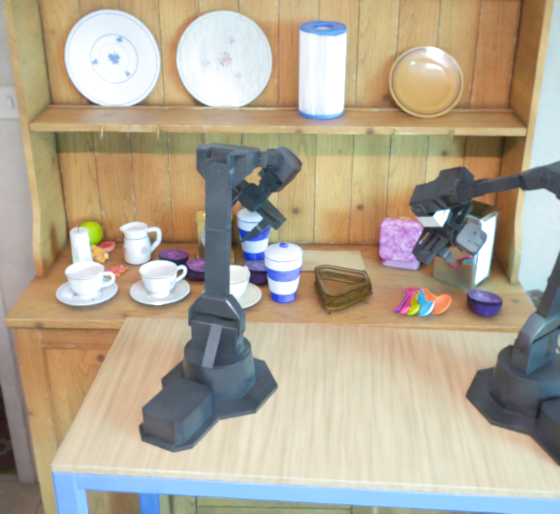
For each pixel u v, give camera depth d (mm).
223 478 1230
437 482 1211
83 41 1855
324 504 1950
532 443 1297
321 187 2019
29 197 2089
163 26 1851
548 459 1261
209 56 1871
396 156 1978
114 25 1840
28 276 2194
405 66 1857
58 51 1882
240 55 1868
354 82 1899
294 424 1340
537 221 2086
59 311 1753
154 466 1242
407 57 1856
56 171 1987
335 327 1636
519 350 1321
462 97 1909
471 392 1412
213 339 1362
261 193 1568
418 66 1864
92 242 2034
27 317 1728
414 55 1858
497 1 1809
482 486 1203
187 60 1864
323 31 1717
